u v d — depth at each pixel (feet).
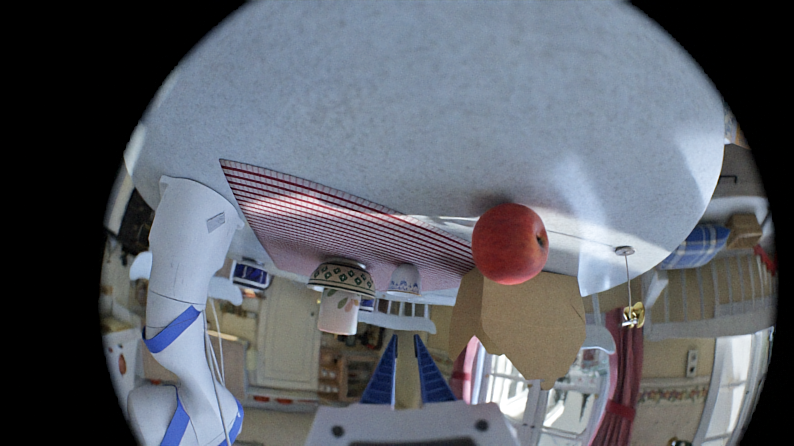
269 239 1.018
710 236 0.866
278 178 0.464
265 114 0.238
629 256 0.691
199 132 0.178
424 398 0.393
